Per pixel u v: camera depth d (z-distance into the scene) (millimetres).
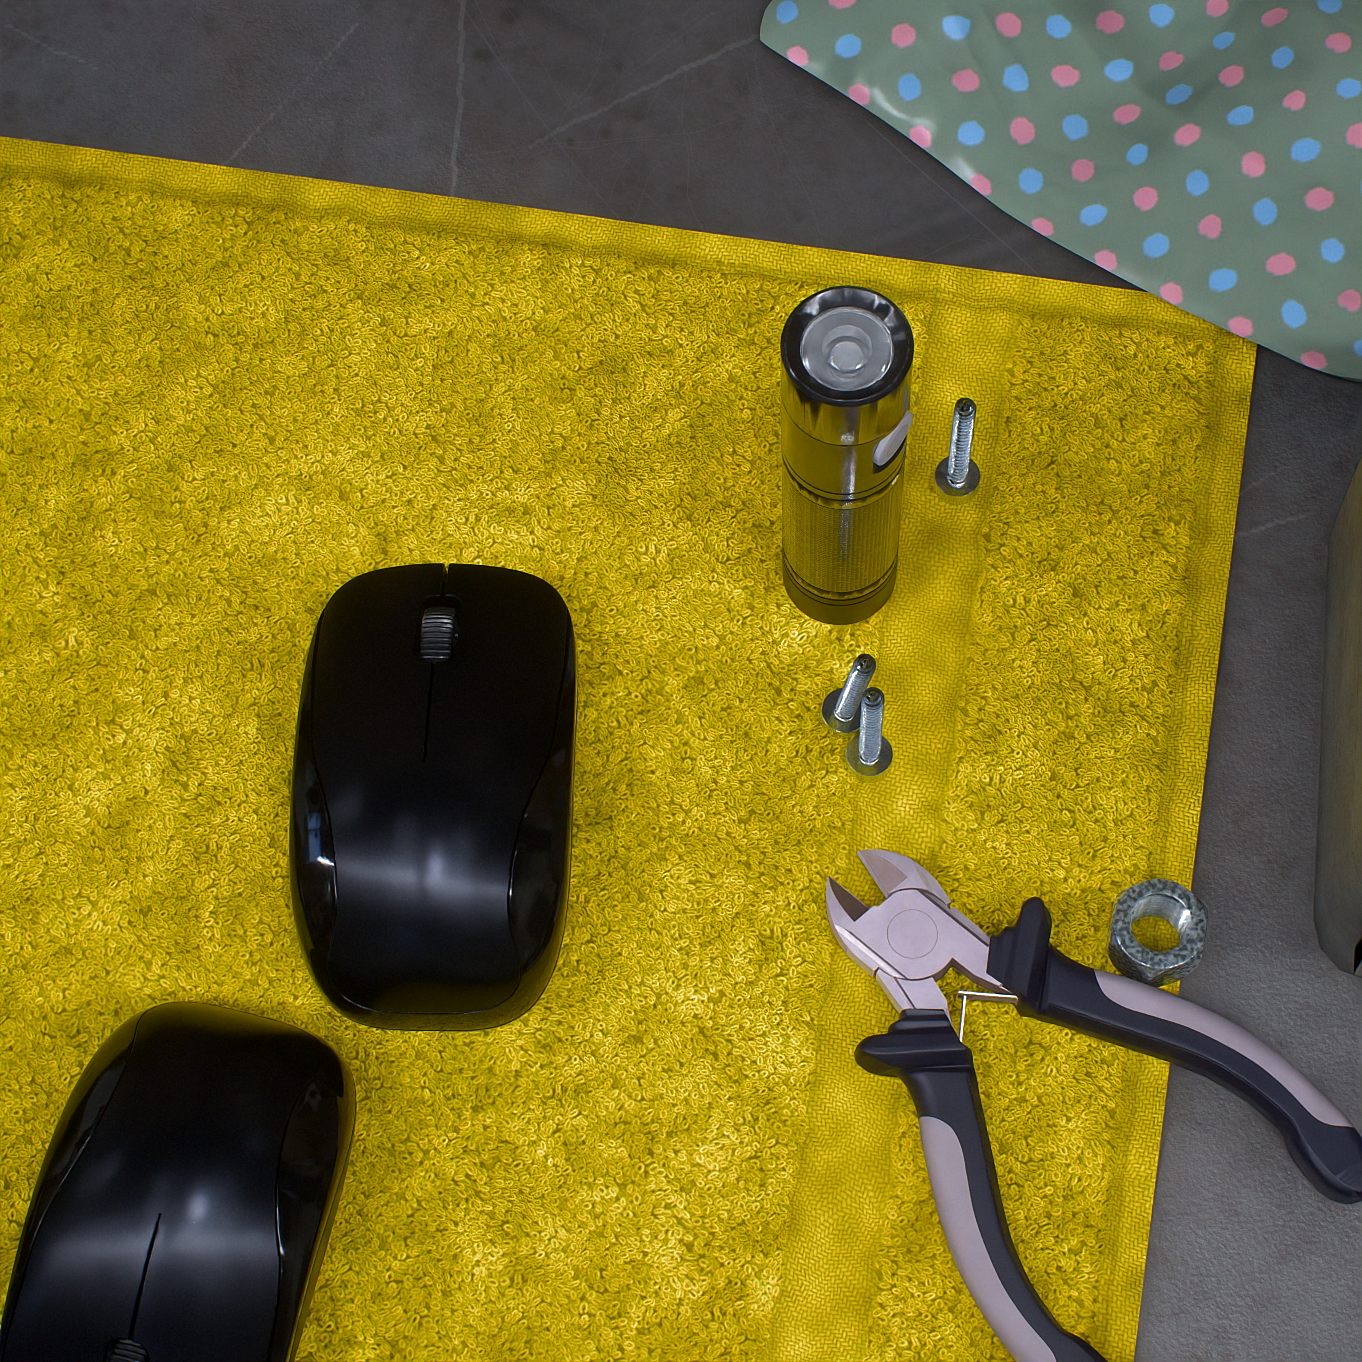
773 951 702
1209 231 742
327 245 759
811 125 770
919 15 766
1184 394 741
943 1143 674
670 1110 691
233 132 775
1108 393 741
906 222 762
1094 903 703
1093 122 766
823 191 765
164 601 731
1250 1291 679
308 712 695
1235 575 731
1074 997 683
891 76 763
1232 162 747
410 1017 685
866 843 709
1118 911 685
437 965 674
